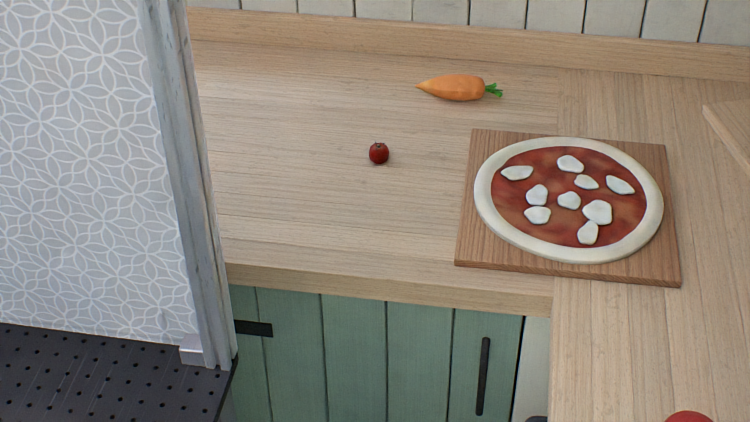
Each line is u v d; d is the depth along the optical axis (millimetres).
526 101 1521
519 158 1373
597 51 1564
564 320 1160
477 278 1218
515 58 1597
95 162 975
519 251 1235
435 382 1364
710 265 1230
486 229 1268
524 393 1349
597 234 1243
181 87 859
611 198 1303
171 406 1072
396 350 1333
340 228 1294
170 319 1114
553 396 1072
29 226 1053
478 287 1205
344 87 1557
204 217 959
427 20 1597
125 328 1139
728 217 1302
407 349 1328
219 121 1488
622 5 1522
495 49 1593
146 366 1117
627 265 1212
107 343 1145
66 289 1111
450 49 1606
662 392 1074
